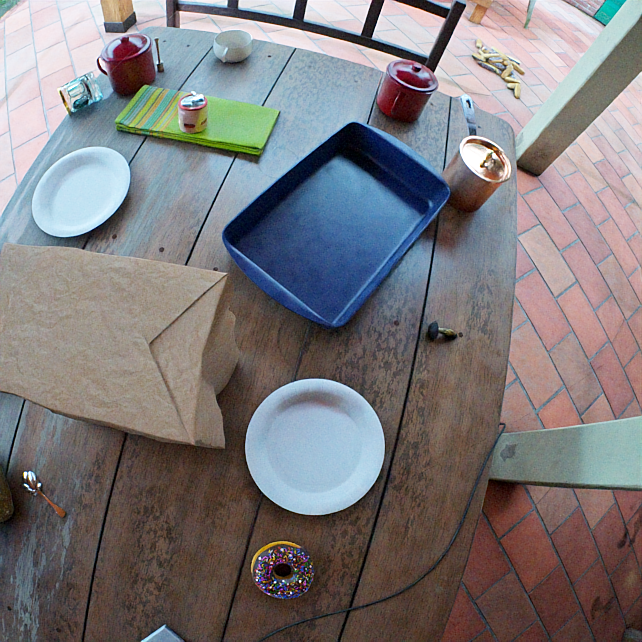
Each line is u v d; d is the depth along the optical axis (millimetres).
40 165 738
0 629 459
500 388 758
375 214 816
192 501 617
